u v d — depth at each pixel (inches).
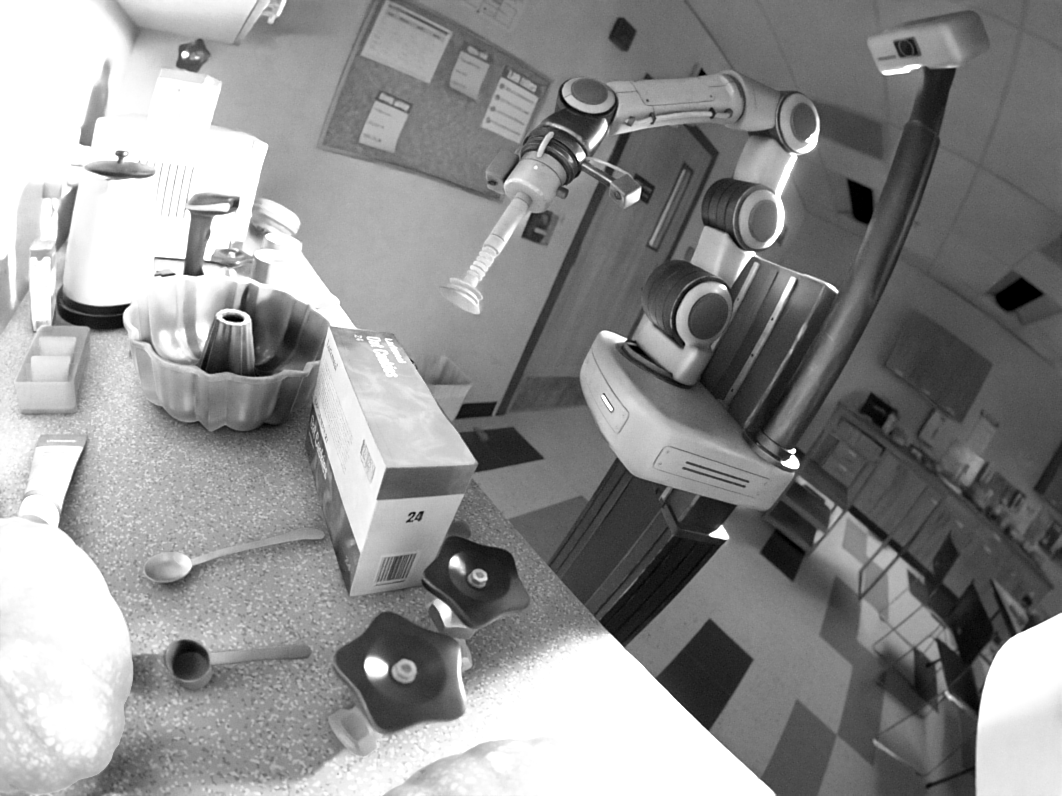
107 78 22.44
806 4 45.18
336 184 53.24
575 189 79.83
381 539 11.65
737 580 78.50
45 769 2.42
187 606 9.39
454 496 12.17
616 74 68.67
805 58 61.73
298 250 31.37
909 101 49.91
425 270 70.39
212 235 28.60
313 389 18.53
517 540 18.13
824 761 39.01
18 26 5.94
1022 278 68.09
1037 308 70.31
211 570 10.84
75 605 5.15
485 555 11.58
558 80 63.16
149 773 4.87
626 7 60.22
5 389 10.60
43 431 10.68
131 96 30.14
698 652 57.71
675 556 24.65
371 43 43.69
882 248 14.34
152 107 21.34
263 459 16.07
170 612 8.92
